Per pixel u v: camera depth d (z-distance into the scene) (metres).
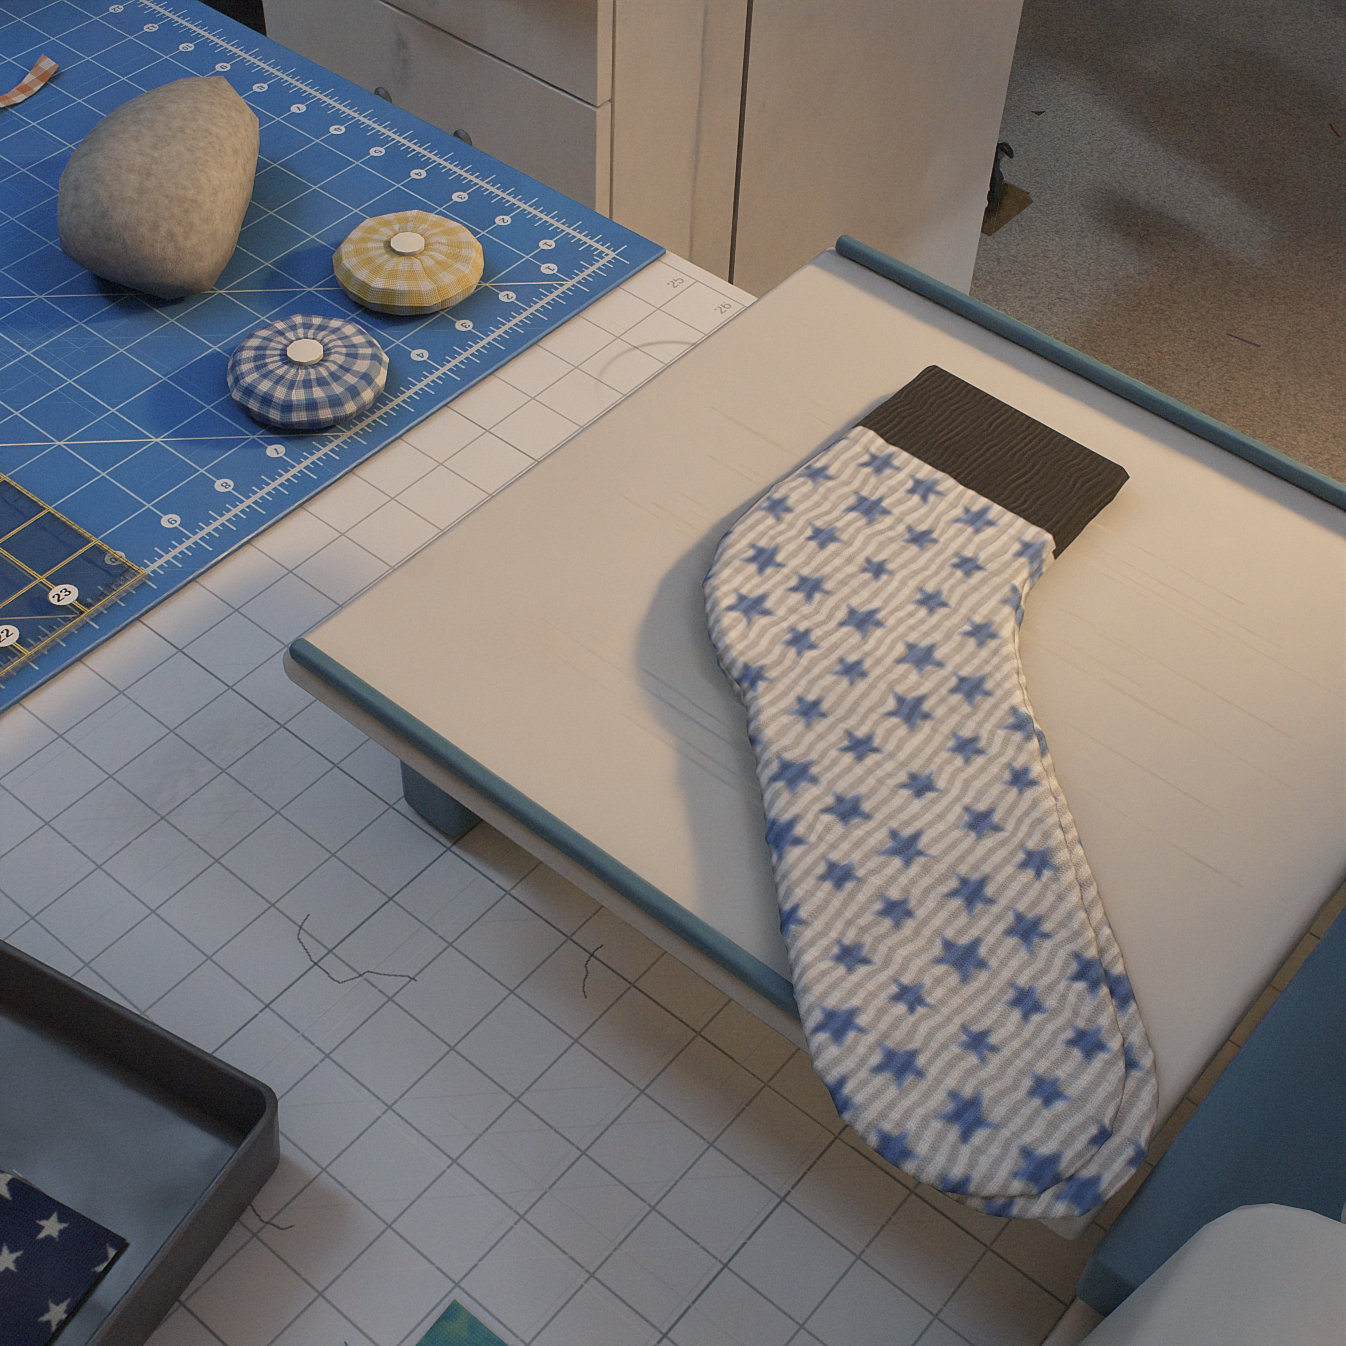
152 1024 0.528
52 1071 0.549
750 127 1.712
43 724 0.638
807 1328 0.510
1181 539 0.582
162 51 0.908
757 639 0.537
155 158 0.766
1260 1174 0.443
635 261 0.812
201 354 0.762
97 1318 0.502
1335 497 0.592
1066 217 2.422
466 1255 0.520
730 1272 0.520
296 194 0.835
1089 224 2.414
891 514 0.572
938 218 2.115
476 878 0.603
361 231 0.795
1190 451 0.609
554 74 1.531
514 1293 0.514
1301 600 0.567
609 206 1.607
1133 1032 0.462
